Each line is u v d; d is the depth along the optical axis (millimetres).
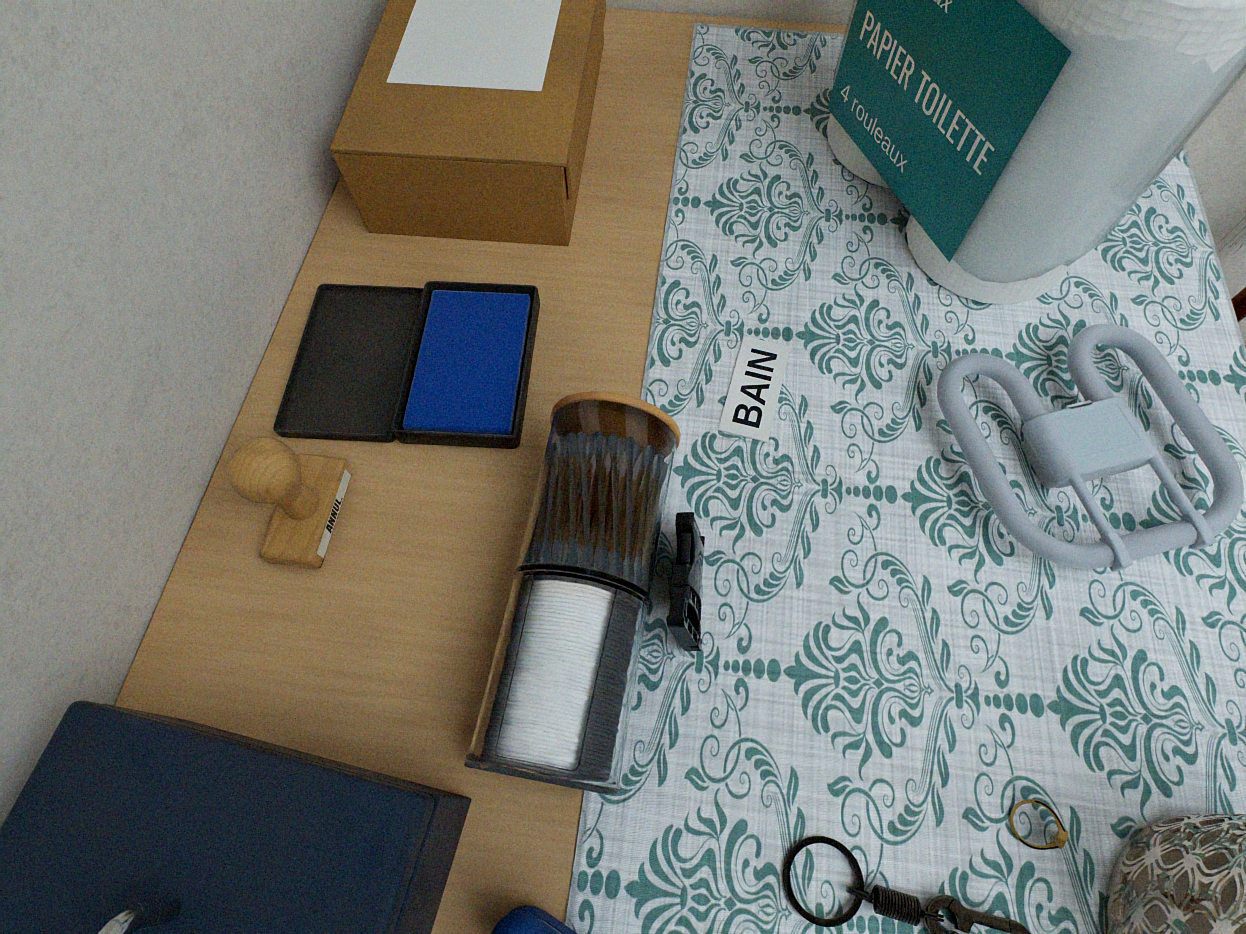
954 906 306
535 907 301
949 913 311
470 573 382
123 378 339
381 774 327
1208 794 331
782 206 494
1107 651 360
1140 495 397
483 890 318
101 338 324
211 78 375
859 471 405
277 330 454
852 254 475
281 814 259
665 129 531
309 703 353
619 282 468
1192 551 382
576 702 295
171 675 360
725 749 341
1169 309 453
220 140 387
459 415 409
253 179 419
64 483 313
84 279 311
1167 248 475
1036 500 396
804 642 363
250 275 427
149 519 367
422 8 484
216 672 361
